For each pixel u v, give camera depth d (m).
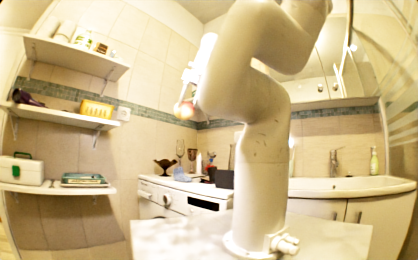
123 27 0.748
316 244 0.187
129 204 0.802
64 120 0.449
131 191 0.826
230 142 1.146
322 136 0.754
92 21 0.554
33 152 0.373
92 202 0.617
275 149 0.206
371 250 0.212
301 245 0.198
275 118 0.224
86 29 0.539
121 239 0.710
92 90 0.646
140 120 0.911
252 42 0.143
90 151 0.643
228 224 0.330
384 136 0.473
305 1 0.130
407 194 0.163
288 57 0.175
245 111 0.206
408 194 0.160
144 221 0.312
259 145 0.213
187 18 1.294
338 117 0.695
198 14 1.355
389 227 0.189
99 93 0.683
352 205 0.318
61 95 0.498
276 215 0.196
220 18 1.372
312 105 0.728
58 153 0.493
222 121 1.210
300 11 0.143
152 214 0.705
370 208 0.269
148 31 0.922
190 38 1.331
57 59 0.401
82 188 0.467
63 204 0.477
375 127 0.528
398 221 0.165
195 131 1.338
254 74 0.192
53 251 0.339
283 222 0.204
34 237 0.271
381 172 0.476
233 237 0.227
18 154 0.294
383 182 0.381
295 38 0.152
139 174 0.884
